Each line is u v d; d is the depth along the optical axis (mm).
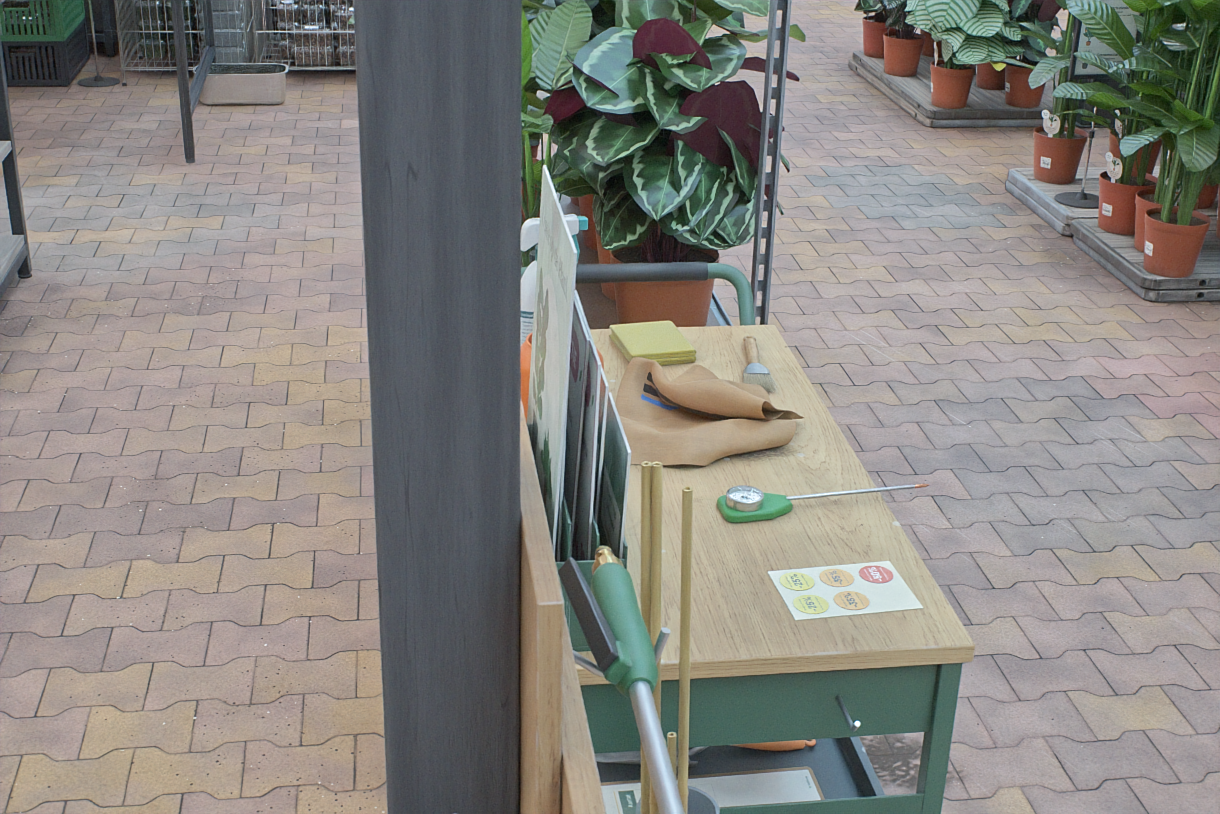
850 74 8212
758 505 1921
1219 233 5561
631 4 2840
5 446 4001
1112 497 3919
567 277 1531
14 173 4963
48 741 2904
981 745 2974
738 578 1798
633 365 2214
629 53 2712
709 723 1701
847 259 5516
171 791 2784
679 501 1965
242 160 6428
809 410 2225
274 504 3761
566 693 1104
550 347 1659
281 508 3744
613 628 1200
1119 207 5539
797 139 6983
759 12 2707
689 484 2007
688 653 1517
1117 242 5507
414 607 1101
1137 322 5034
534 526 1076
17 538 3579
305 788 2802
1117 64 5502
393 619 1103
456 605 1106
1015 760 2935
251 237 5548
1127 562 3624
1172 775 2907
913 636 1697
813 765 2099
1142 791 2862
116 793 2774
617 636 1188
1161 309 5149
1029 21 7178
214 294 5026
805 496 1955
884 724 1736
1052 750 2966
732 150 2758
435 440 1049
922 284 5303
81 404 4243
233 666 3141
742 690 1689
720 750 2123
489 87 955
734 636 1687
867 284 5287
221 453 4000
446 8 931
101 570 3462
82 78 7644
